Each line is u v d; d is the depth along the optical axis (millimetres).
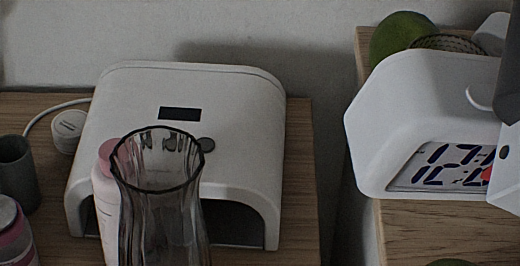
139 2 892
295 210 833
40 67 954
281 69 956
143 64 849
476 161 421
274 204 752
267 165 770
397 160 403
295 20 908
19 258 722
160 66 848
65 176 856
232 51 938
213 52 939
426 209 706
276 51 938
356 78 917
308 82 969
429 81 393
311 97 985
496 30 762
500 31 761
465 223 695
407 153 398
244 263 785
